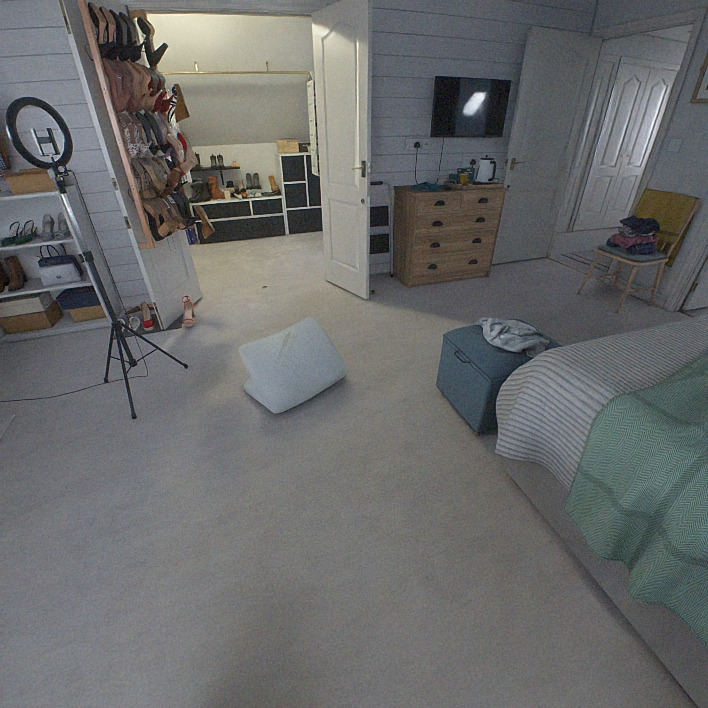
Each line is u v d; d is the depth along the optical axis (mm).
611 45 3692
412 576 1162
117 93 1820
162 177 2154
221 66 3371
